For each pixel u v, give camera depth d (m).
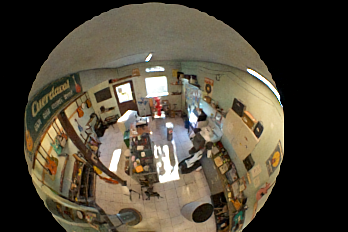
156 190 1.917
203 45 0.370
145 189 1.959
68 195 0.688
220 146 1.715
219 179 1.222
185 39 0.354
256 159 0.478
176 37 0.345
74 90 0.608
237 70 0.530
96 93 2.990
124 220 0.719
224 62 0.659
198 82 2.197
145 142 1.981
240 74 0.515
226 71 0.864
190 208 0.913
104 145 3.288
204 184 1.770
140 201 1.683
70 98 0.562
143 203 1.637
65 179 0.953
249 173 0.595
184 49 0.747
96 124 3.317
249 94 0.526
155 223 1.123
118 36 0.225
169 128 2.746
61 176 0.798
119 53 0.724
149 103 3.923
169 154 2.737
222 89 1.297
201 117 2.322
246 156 0.682
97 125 3.318
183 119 3.868
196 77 2.085
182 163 2.096
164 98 3.910
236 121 0.945
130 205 1.574
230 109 1.059
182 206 1.441
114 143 3.325
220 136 1.785
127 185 2.056
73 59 0.172
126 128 2.922
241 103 0.734
